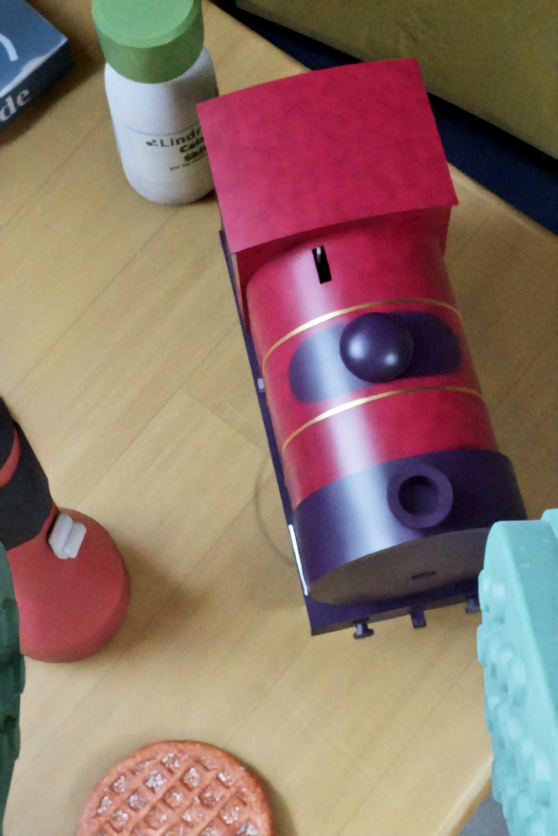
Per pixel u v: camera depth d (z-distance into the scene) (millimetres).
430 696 497
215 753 486
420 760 490
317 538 432
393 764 490
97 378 538
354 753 492
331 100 460
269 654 504
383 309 444
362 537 421
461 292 543
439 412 436
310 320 448
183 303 546
